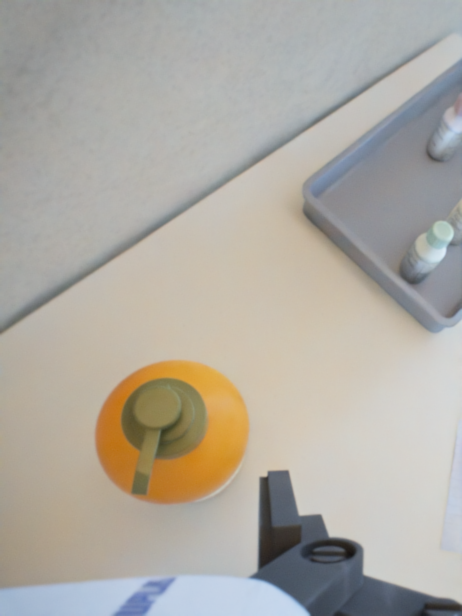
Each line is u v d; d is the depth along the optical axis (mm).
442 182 587
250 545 422
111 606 54
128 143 377
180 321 459
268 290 492
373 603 81
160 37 326
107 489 404
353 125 580
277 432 455
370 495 462
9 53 261
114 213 427
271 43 417
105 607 54
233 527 422
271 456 447
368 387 492
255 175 524
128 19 299
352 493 458
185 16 329
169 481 265
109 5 283
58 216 379
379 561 448
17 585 370
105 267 454
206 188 511
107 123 347
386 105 602
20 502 385
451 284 550
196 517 416
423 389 508
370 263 505
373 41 546
